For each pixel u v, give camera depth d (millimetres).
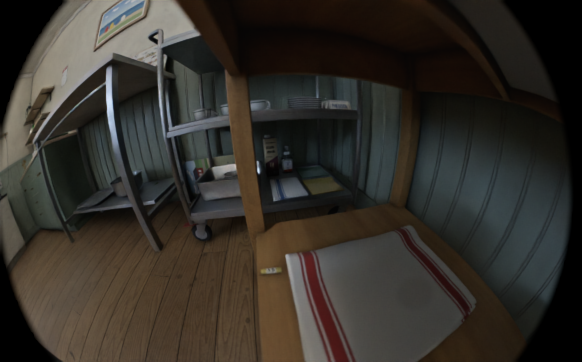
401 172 443
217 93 880
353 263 301
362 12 159
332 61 293
